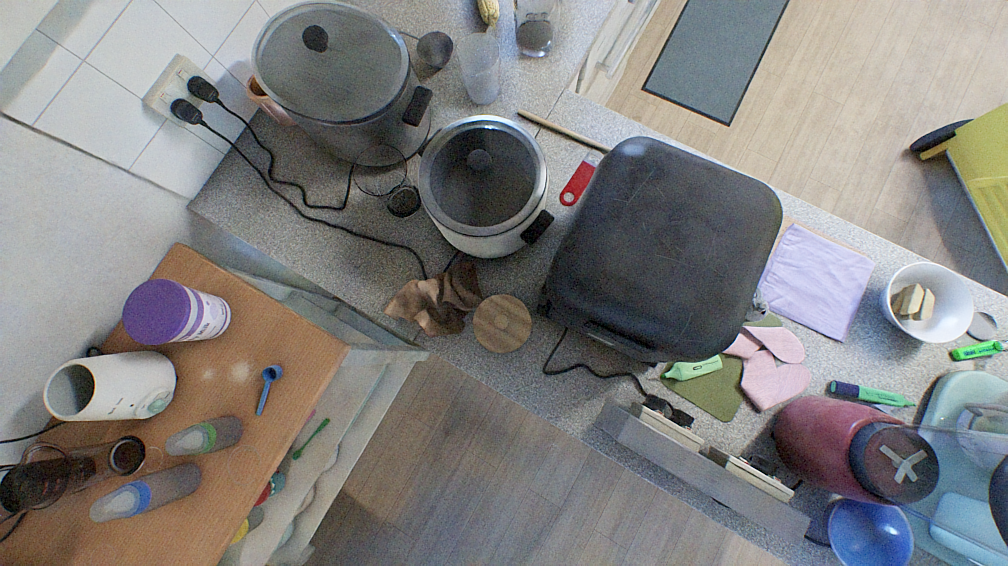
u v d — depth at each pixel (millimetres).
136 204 806
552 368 802
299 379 832
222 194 902
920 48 1858
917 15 1887
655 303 503
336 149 820
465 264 823
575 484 1607
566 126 890
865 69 1853
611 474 1607
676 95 1867
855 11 1906
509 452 1640
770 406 767
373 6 968
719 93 1859
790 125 1824
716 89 1863
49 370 815
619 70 1624
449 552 1586
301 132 919
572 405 788
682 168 532
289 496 1175
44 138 633
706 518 1563
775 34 1905
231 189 903
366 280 851
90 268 788
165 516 798
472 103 911
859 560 688
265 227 883
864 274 796
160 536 792
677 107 1865
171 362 851
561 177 870
